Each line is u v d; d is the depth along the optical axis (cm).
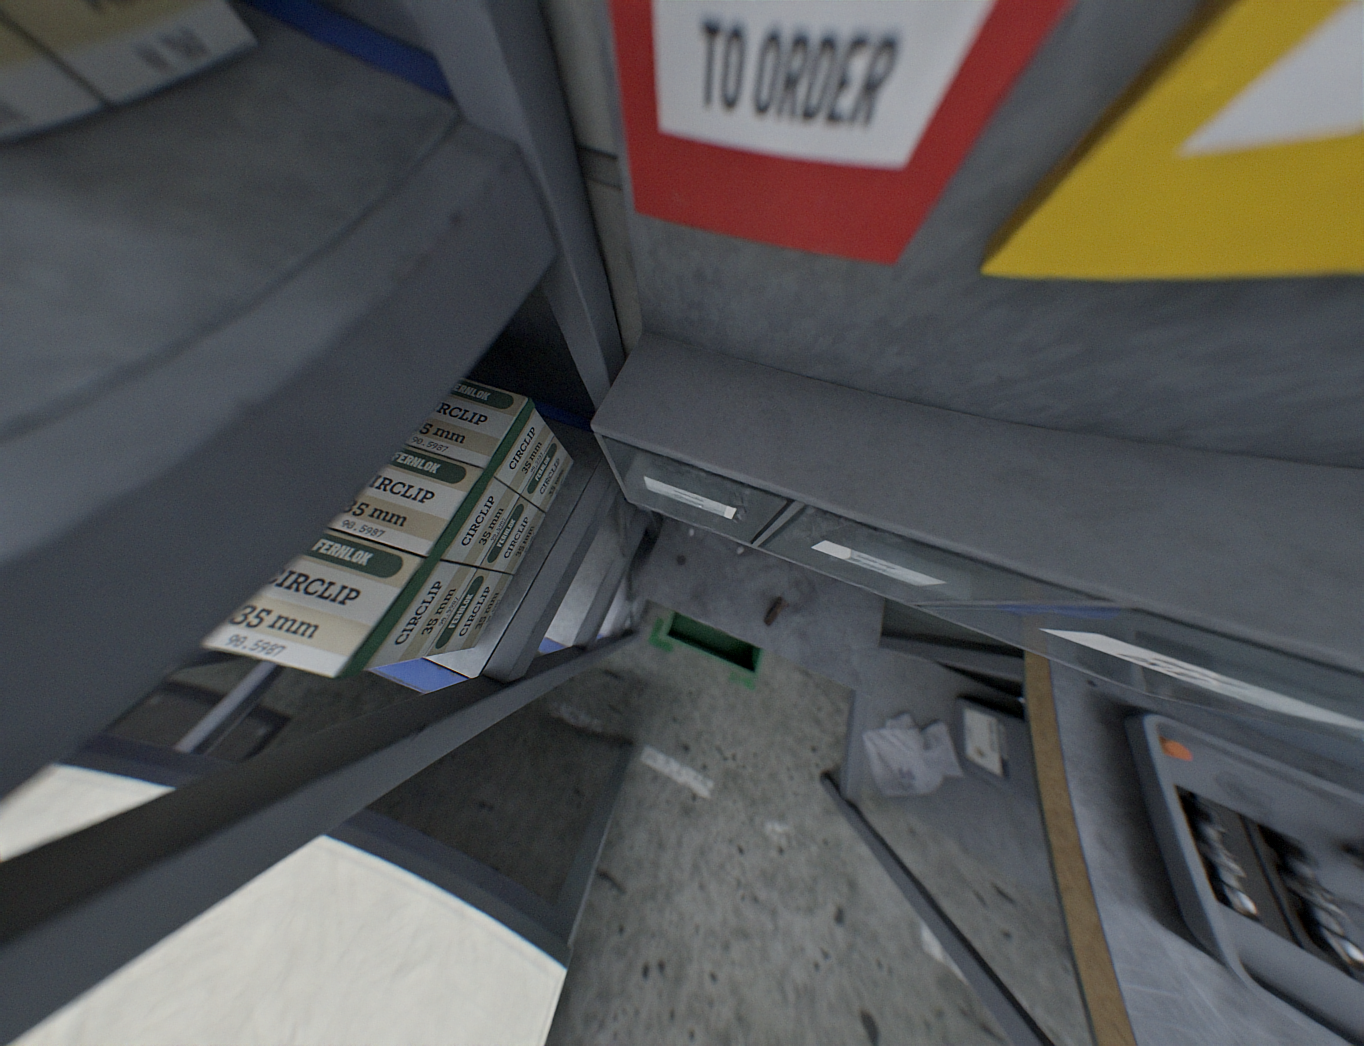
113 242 13.8
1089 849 55.1
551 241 20.3
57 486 10.5
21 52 15.0
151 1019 56.7
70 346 12.1
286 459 12.6
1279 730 56.8
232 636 24.3
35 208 14.1
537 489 38.0
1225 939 50.7
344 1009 54.9
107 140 15.5
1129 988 51.5
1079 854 55.3
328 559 26.0
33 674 11.0
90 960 14.6
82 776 66.3
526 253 18.9
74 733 12.0
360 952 56.3
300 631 24.2
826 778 117.1
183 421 11.3
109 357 12.0
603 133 18.8
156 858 14.8
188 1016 56.4
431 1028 53.7
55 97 15.4
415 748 24.3
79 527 10.4
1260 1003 52.0
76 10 15.5
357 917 57.4
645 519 73.0
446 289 15.5
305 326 12.8
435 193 15.6
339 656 23.5
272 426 12.1
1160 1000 51.4
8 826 64.9
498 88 15.8
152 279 13.2
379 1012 54.5
